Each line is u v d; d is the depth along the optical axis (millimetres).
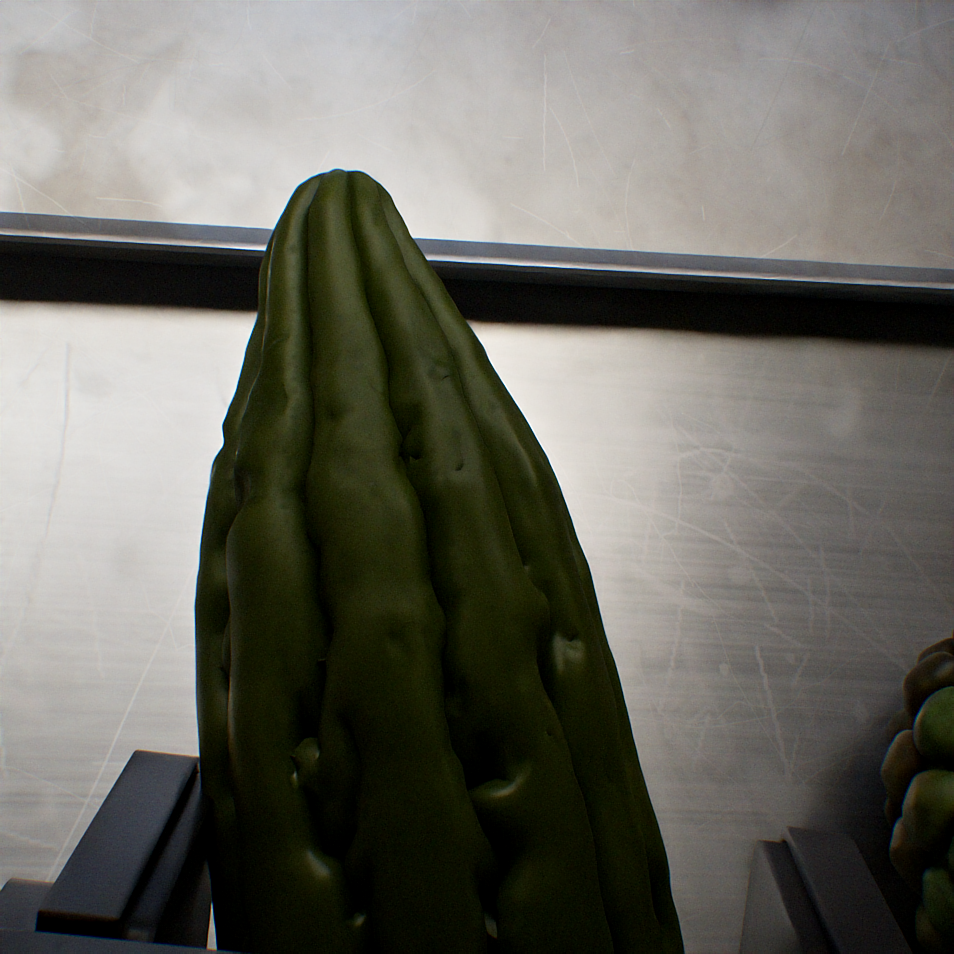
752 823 442
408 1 476
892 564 472
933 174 506
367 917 155
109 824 154
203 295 442
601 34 489
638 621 449
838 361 485
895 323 494
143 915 141
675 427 467
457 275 451
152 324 436
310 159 456
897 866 425
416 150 464
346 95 463
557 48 484
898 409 486
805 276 468
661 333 473
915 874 421
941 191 505
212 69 455
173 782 165
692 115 490
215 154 449
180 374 435
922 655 433
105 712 408
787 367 481
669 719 444
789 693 454
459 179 465
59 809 399
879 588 469
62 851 397
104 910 138
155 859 152
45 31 446
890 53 514
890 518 476
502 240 464
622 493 457
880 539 474
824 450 477
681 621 452
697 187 484
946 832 404
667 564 455
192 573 422
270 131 455
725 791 442
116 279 437
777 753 449
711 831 438
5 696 403
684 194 482
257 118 455
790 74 502
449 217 462
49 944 100
